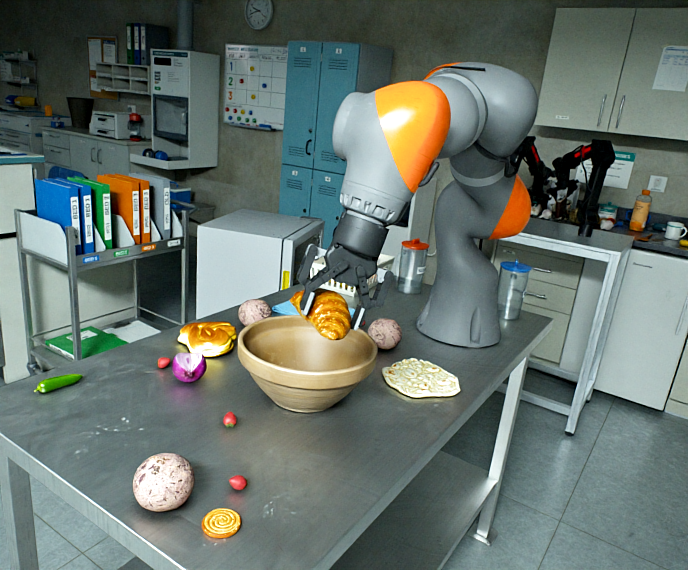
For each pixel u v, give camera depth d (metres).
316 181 4.078
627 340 2.980
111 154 5.211
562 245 2.544
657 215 3.293
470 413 1.238
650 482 2.430
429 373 1.329
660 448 2.694
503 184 1.320
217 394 1.166
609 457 2.583
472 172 1.256
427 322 1.563
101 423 1.033
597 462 2.537
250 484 0.911
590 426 2.829
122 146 5.096
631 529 2.138
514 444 2.615
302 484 0.922
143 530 0.798
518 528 2.089
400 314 1.700
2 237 2.778
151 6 5.242
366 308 0.859
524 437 2.679
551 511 2.195
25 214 2.415
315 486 0.921
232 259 2.508
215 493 0.884
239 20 4.708
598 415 2.942
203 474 0.924
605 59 3.006
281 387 1.056
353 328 0.862
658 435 2.806
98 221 2.420
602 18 2.972
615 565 1.957
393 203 0.795
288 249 2.422
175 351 1.335
